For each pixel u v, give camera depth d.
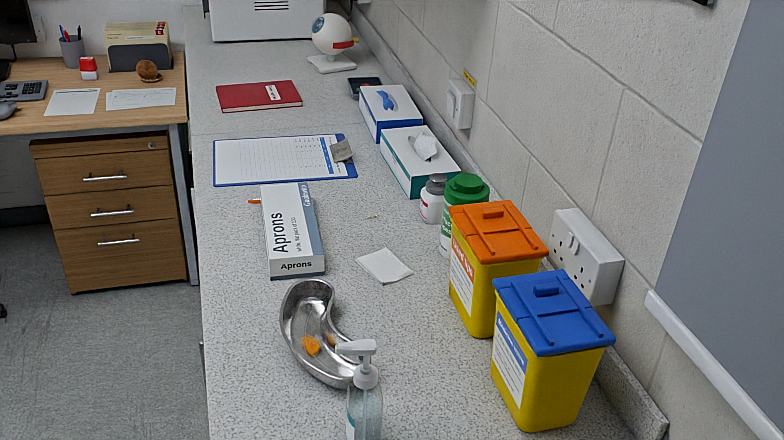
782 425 0.697
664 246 0.912
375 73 2.124
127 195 2.377
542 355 0.887
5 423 2.069
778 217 0.673
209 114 1.827
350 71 2.128
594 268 1.008
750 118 0.694
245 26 2.261
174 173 2.528
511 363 0.986
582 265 1.041
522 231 1.102
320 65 2.114
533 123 1.241
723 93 0.727
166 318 2.485
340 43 2.066
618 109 0.980
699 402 0.877
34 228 2.906
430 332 1.167
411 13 1.872
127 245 2.485
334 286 1.256
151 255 2.534
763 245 0.696
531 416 0.972
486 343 1.151
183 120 2.228
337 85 2.031
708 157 0.759
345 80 2.066
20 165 2.781
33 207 2.883
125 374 2.254
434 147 1.550
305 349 1.117
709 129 0.753
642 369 0.992
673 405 0.930
